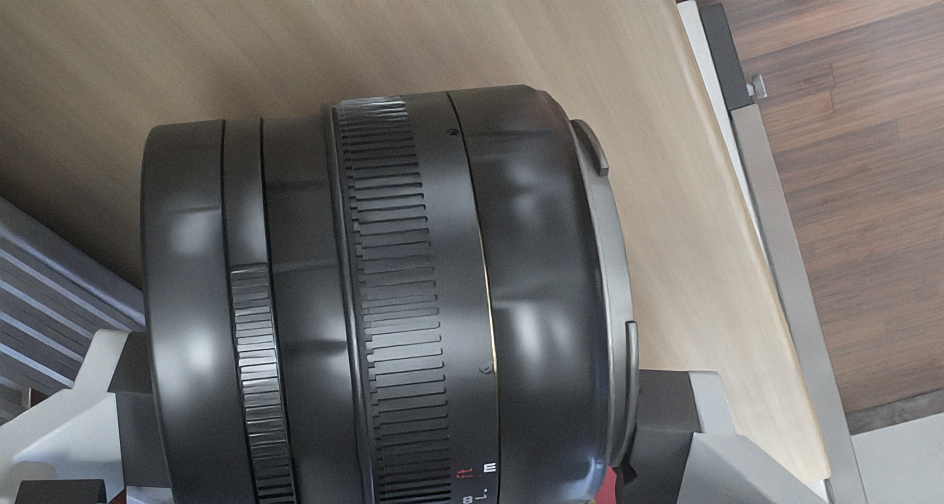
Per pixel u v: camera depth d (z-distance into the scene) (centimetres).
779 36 165.7
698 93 32.0
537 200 16.8
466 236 16.5
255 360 16.1
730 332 45.8
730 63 147.7
